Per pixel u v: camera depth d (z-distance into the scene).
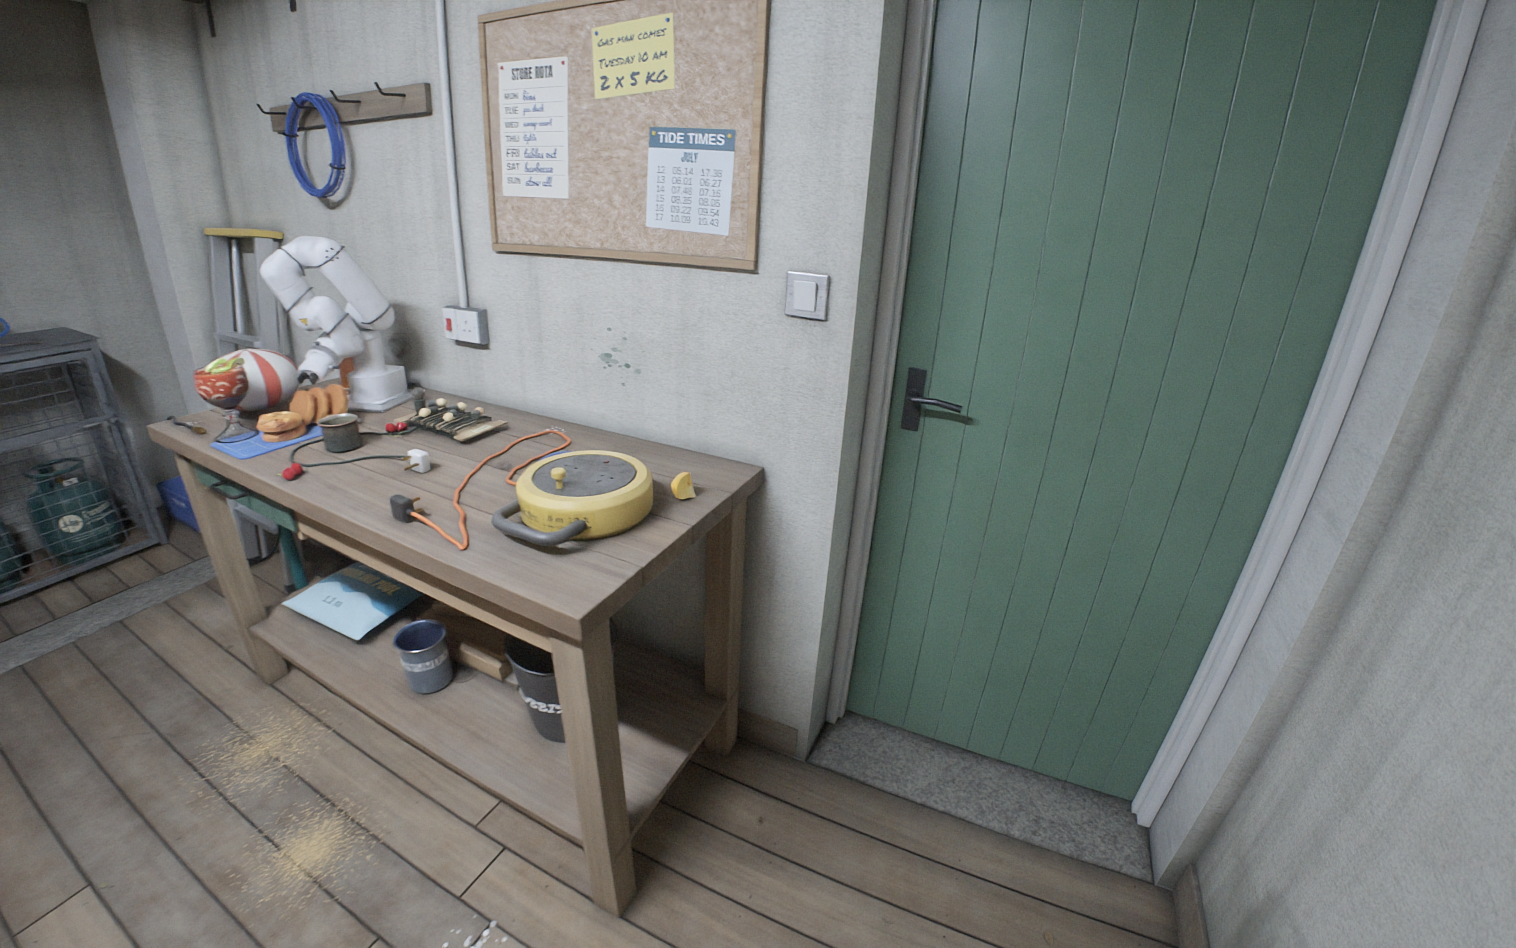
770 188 1.120
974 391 1.312
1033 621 1.432
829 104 1.023
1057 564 1.360
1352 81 0.860
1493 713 0.588
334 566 2.279
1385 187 0.877
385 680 1.468
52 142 1.977
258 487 1.140
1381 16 0.814
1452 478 0.740
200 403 2.027
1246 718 1.089
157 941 1.003
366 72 1.445
